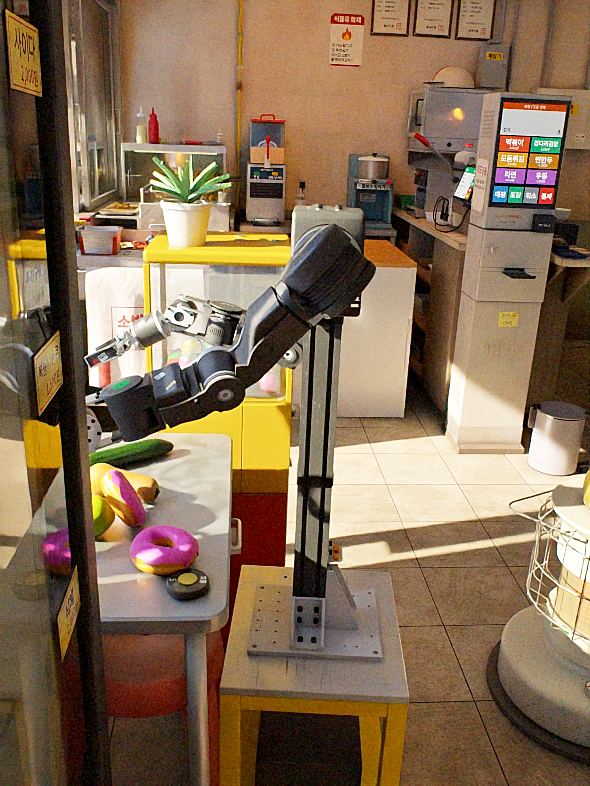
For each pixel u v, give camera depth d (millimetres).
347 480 2977
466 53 4519
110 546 1140
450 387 3409
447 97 4229
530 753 1678
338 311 960
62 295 710
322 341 1149
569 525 1648
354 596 1434
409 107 4588
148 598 1018
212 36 4383
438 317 3635
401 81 4548
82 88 3500
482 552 2497
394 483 2968
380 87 4552
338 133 4629
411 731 1730
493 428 3287
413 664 1952
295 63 4469
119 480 1156
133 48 4374
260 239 1672
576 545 1667
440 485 2966
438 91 4214
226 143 4601
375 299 3438
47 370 665
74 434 761
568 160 4790
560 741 1692
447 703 1821
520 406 3261
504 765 1643
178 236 1522
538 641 1844
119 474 1183
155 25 4340
